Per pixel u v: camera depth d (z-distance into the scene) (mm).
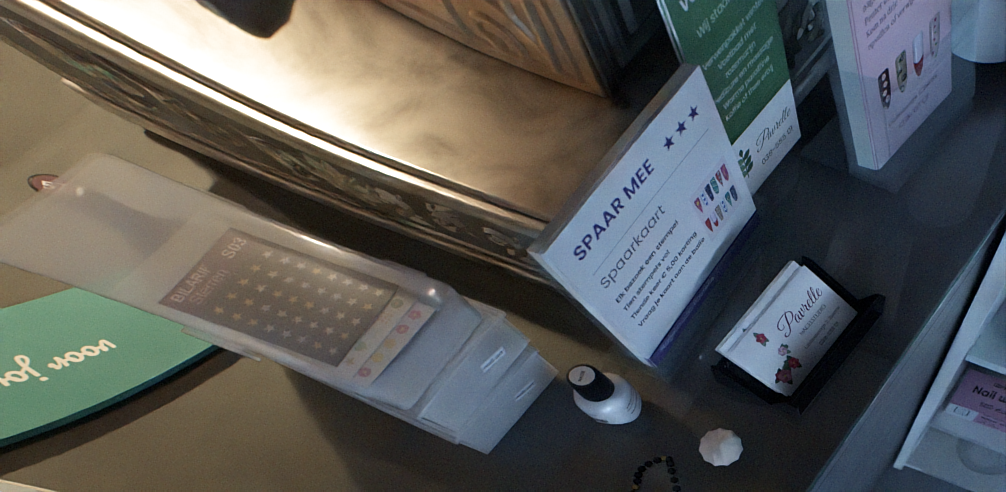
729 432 476
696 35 370
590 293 385
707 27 374
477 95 393
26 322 497
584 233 356
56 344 494
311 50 397
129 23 396
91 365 491
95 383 488
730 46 399
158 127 516
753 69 430
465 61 397
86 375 489
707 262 472
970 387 1036
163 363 491
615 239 379
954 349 774
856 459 668
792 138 522
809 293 471
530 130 388
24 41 481
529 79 395
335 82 394
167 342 495
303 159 445
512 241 436
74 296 501
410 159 385
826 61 530
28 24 448
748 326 454
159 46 395
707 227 451
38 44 465
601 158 383
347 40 399
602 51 363
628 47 381
